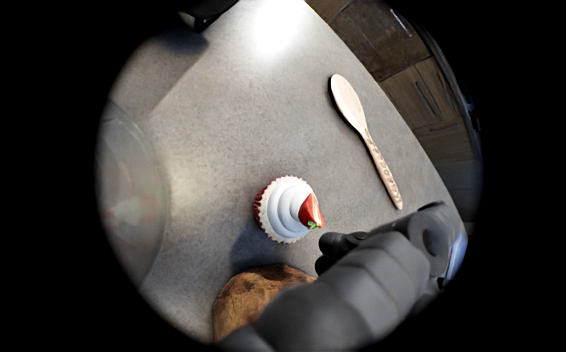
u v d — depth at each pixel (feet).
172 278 0.473
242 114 0.648
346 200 0.884
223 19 0.641
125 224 0.429
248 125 0.656
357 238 0.262
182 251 0.500
